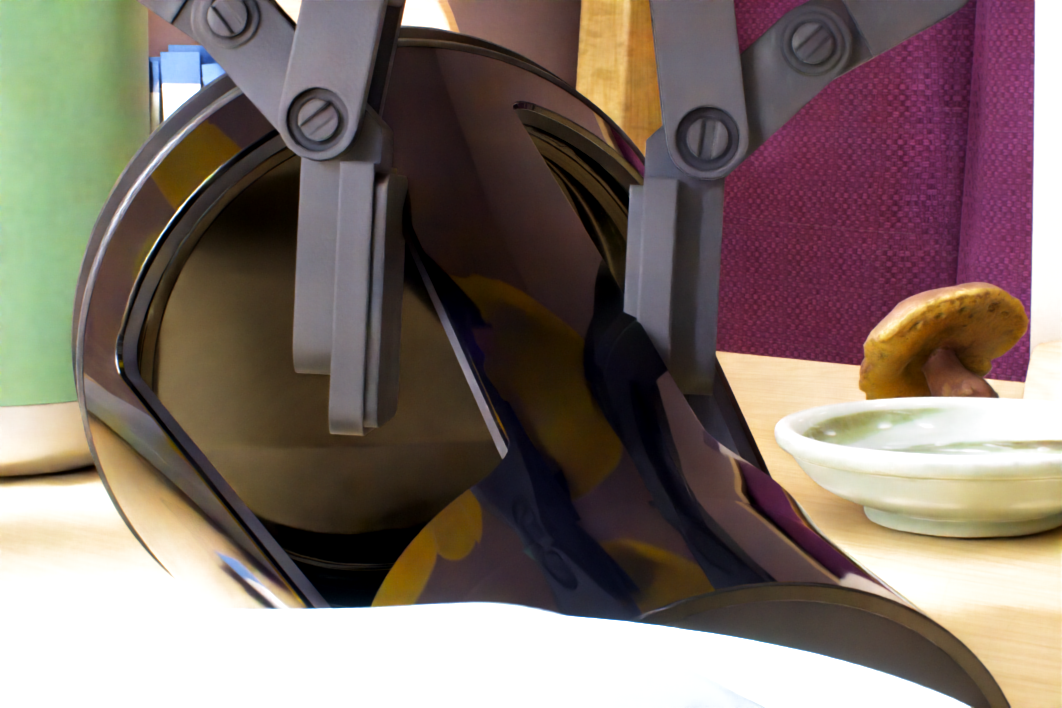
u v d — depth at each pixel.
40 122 0.617
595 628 0.132
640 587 0.258
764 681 0.220
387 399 0.356
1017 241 1.295
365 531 0.458
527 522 0.286
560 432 0.305
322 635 0.128
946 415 0.615
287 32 0.346
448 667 0.128
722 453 0.307
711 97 0.338
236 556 0.347
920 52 1.340
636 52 1.437
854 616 0.259
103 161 0.632
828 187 1.374
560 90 0.426
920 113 1.343
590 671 0.130
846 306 1.364
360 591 0.451
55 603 0.495
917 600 0.495
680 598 0.253
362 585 0.454
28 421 0.626
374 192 0.340
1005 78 1.293
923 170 1.346
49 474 0.646
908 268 1.346
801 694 0.217
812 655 0.217
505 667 0.129
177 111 0.426
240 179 0.408
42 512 0.593
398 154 0.379
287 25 0.346
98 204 0.632
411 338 0.447
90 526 0.576
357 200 0.339
